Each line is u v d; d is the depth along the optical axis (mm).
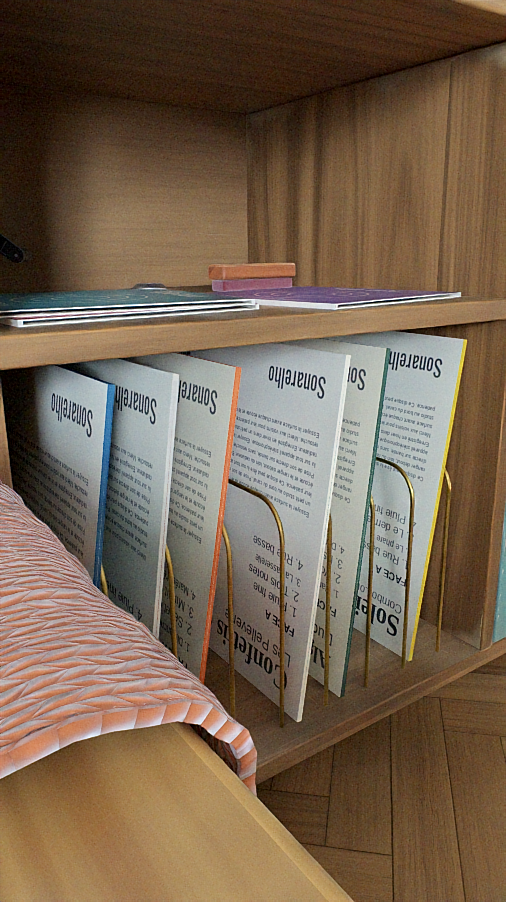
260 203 864
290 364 585
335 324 492
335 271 774
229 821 107
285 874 98
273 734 578
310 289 690
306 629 578
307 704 616
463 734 825
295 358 579
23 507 223
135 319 443
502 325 610
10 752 103
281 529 537
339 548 616
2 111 700
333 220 762
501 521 662
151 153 799
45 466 516
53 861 100
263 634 628
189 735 127
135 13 494
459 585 702
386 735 825
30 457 543
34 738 105
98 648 132
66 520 483
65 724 107
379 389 567
